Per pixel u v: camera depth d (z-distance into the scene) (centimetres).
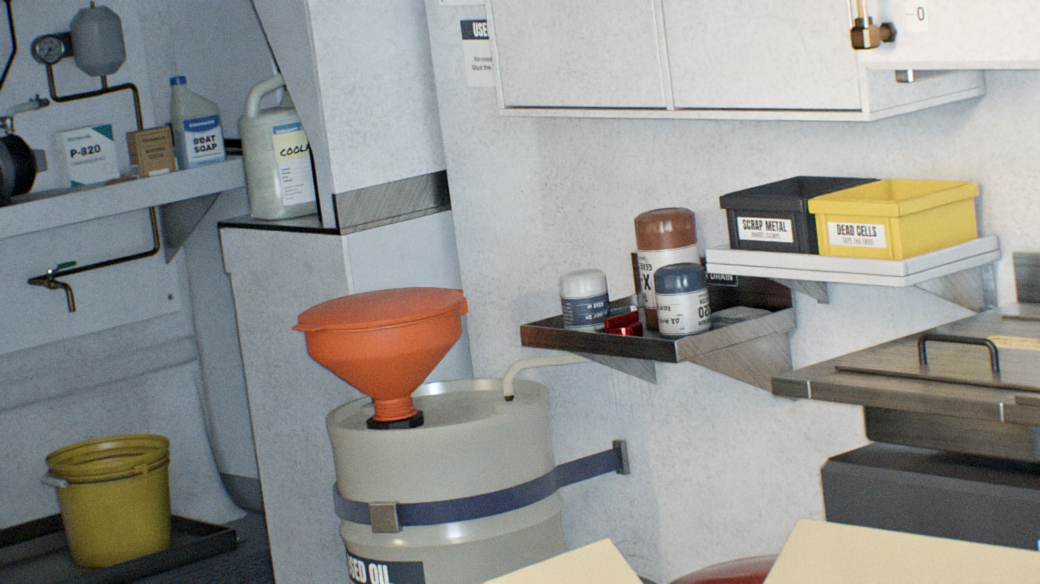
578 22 423.9
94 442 675.1
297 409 506.1
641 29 413.4
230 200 677.4
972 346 367.8
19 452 673.2
